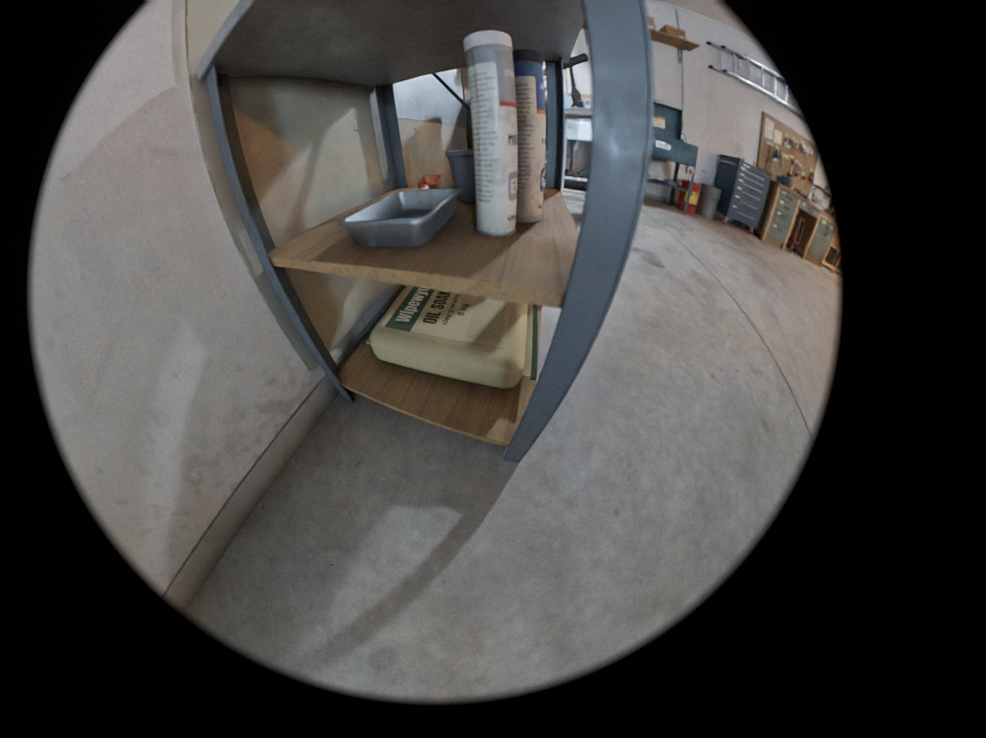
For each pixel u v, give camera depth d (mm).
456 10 181
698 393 386
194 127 188
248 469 332
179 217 213
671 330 604
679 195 1921
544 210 353
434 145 947
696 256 1002
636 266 985
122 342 137
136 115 91
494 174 228
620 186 105
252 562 197
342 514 340
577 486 335
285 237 405
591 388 523
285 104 316
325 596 178
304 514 328
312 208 454
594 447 395
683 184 1787
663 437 345
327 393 567
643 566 134
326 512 340
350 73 370
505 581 209
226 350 317
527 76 193
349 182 540
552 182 519
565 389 222
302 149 390
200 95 167
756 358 342
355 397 601
